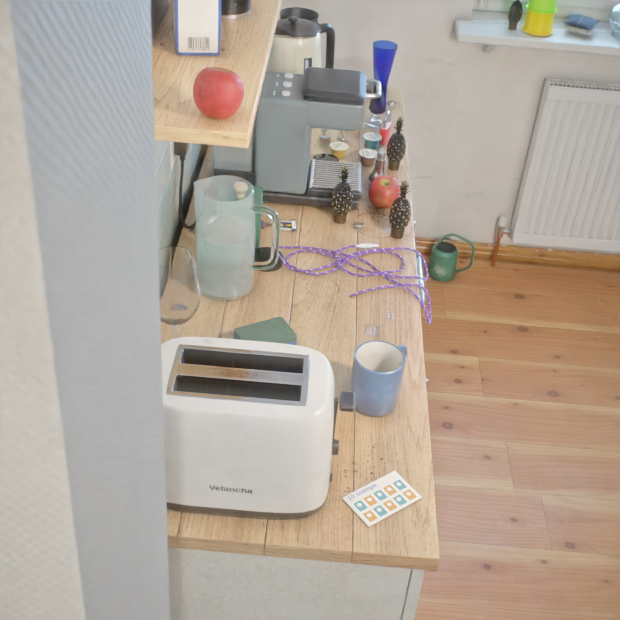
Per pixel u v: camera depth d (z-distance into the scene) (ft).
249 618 4.456
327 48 7.720
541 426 9.041
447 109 10.352
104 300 0.823
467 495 8.239
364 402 4.737
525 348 10.029
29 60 0.560
